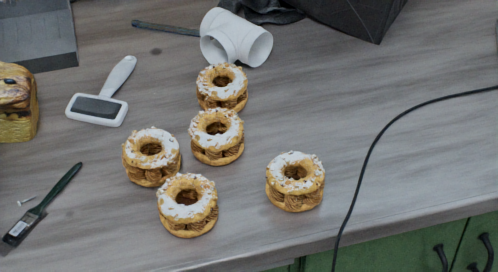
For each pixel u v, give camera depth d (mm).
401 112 1276
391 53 1402
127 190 1152
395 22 1479
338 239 1070
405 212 1108
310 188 1072
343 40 1437
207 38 1377
